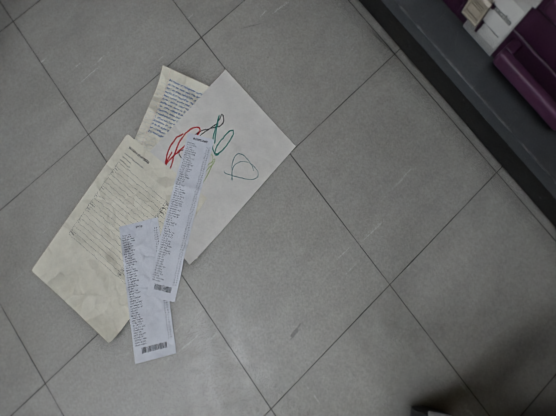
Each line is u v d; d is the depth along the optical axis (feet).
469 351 2.316
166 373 2.313
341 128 2.585
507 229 2.448
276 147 2.561
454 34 2.230
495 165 2.526
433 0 2.272
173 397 2.288
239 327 2.357
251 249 2.443
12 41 2.732
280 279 2.407
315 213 2.481
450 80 2.417
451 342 2.327
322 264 2.421
